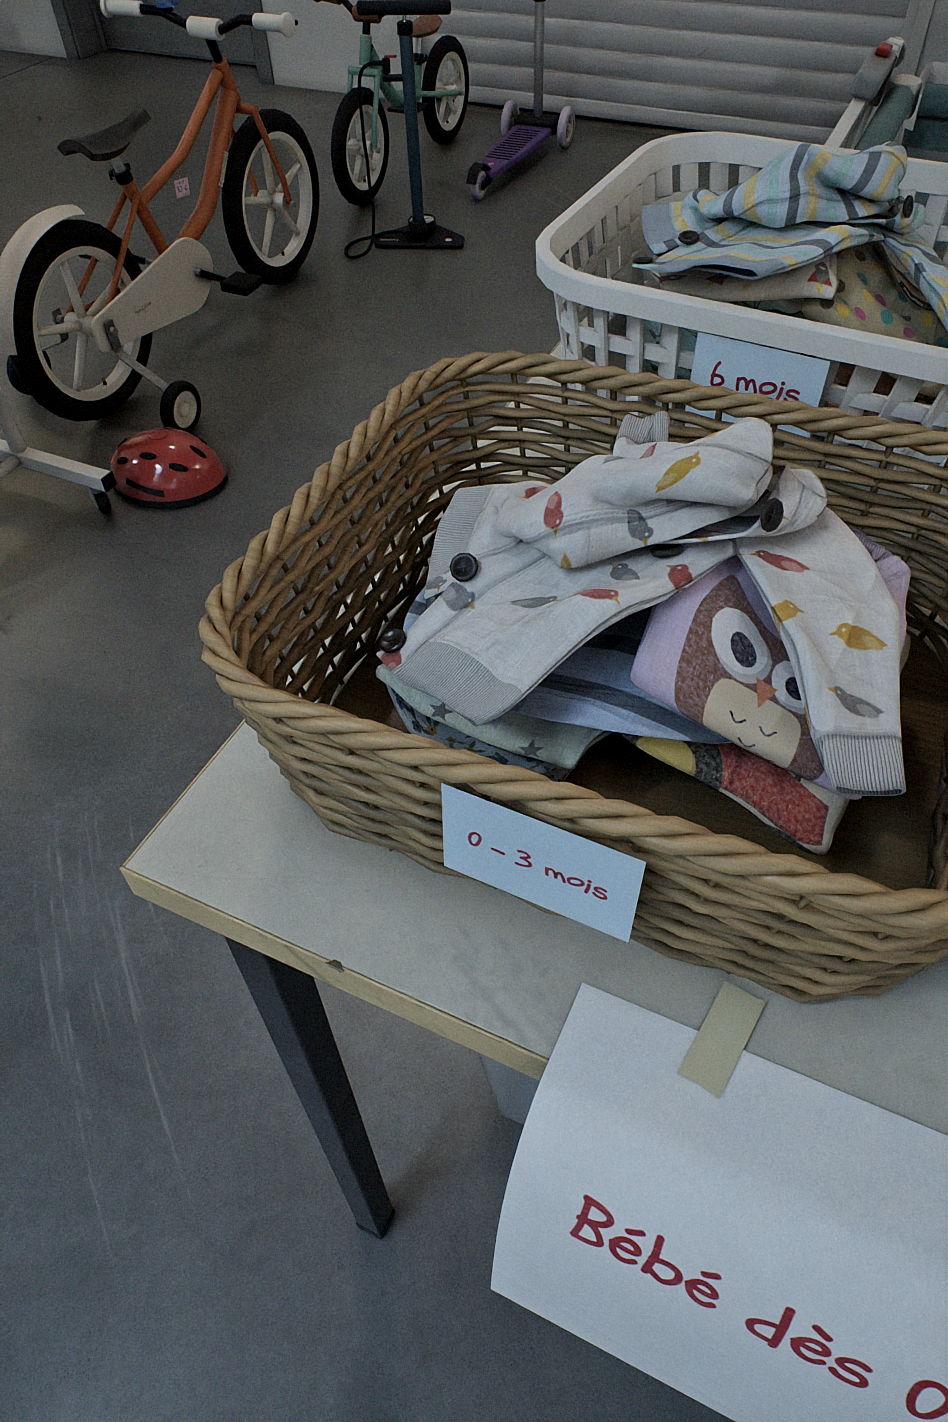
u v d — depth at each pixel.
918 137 1.353
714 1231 0.370
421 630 0.451
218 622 0.418
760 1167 0.372
